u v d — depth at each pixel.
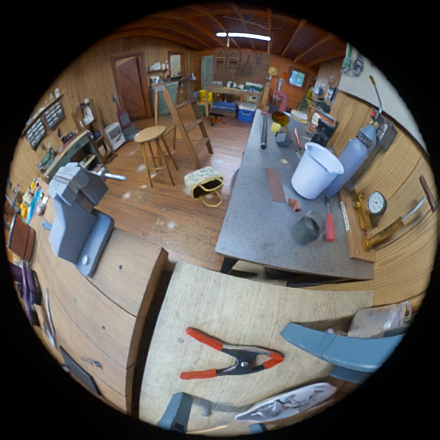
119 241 0.191
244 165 0.353
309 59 1.196
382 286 0.145
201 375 0.109
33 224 0.161
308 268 0.222
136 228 1.155
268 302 0.193
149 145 1.130
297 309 0.184
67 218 0.119
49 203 0.221
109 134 1.489
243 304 0.192
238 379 0.115
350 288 0.283
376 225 0.238
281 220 0.273
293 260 0.231
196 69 2.845
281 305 0.190
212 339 0.150
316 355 0.071
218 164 1.631
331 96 1.292
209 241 1.138
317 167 0.221
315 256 0.234
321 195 0.321
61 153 0.703
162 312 0.176
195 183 1.199
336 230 0.267
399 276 0.089
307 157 0.235
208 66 2.514
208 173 1.284
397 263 0.113
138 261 0.179
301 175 0.272
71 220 0.129
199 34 0.913
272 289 0.205
